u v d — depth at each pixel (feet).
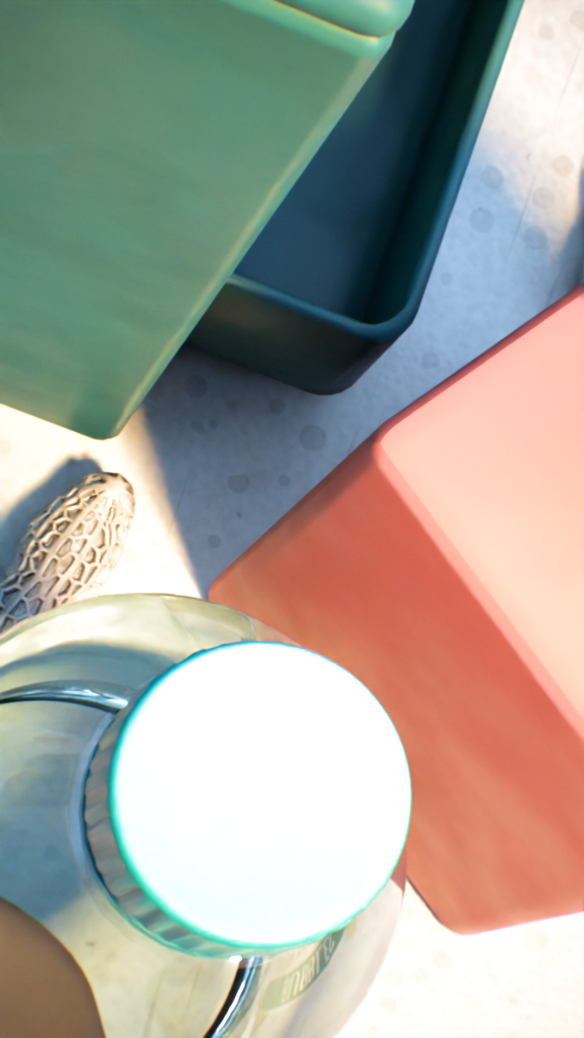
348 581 1.414
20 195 1.282
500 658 1.298
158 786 0.937
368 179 1.706
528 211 1.763
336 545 1.395
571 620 1.272
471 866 1.532
